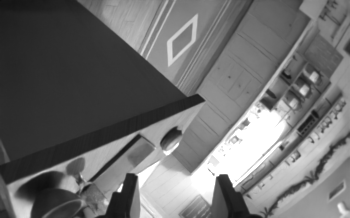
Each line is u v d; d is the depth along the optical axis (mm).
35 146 365
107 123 498
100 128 477
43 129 401
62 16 797
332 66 2567
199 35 2479
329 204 2154
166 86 732
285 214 3269
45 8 793
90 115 491
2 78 432
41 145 373
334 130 2742
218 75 3173
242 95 3017
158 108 589
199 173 3946
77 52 653
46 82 498
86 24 828
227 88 3133
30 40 588
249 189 3714
